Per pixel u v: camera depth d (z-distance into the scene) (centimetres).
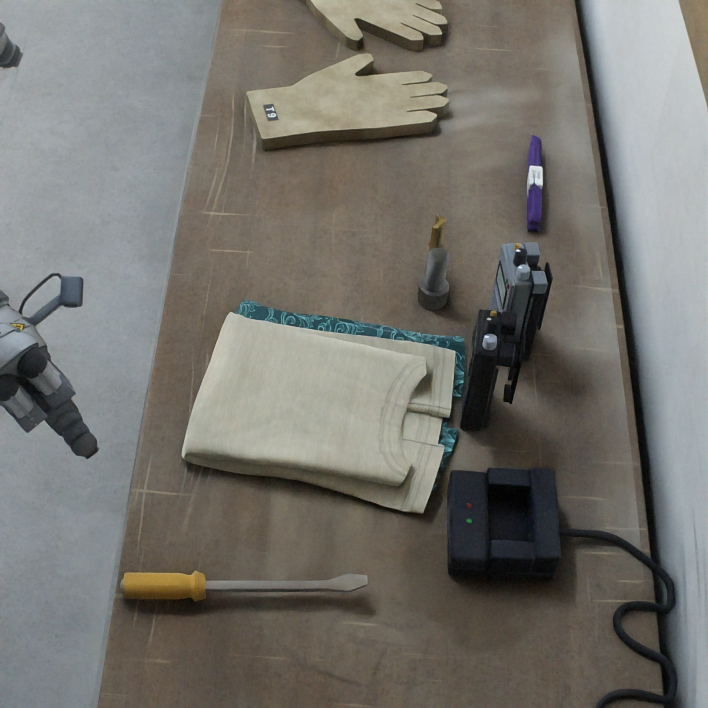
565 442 124.1
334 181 146.4
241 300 134.0
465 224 142.8
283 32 164.5
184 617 110.1
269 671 107.1
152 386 126.2
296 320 130.2
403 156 149.7
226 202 143.4
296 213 142.7
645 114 138.1
